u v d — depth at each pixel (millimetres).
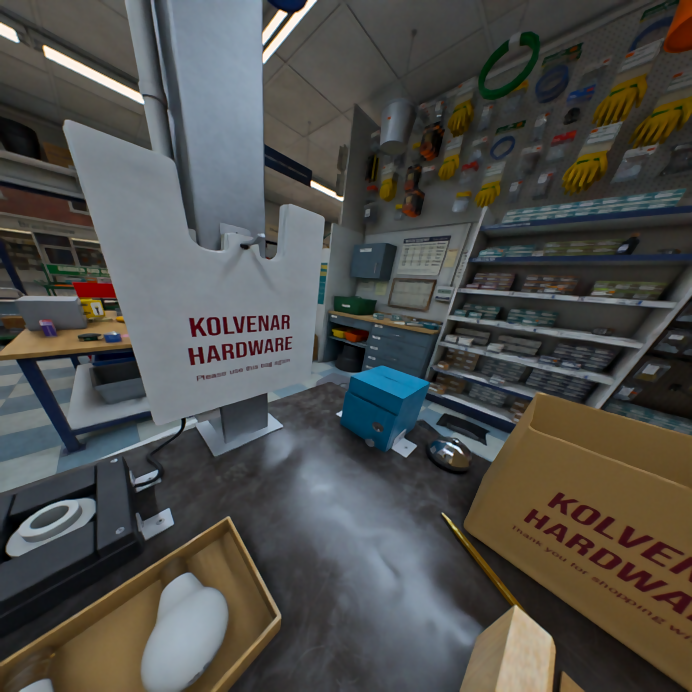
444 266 1993
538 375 1617
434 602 234
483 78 1150
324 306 2500
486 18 1241
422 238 2065
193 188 249
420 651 201
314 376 2387
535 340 1589
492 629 191
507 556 275
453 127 1558
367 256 2291
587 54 1229
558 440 215
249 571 243
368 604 228
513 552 270
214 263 266
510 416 1709
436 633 213
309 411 563
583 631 223
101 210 191
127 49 1602
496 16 1228
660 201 1045
